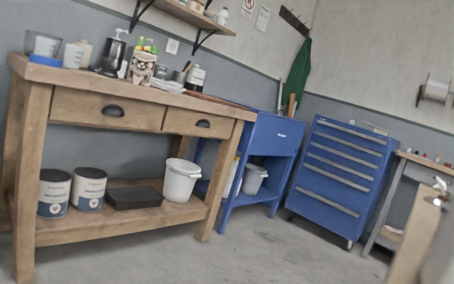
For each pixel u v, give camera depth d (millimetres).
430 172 1786
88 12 1259
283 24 2469
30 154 827
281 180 2376
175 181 1555
